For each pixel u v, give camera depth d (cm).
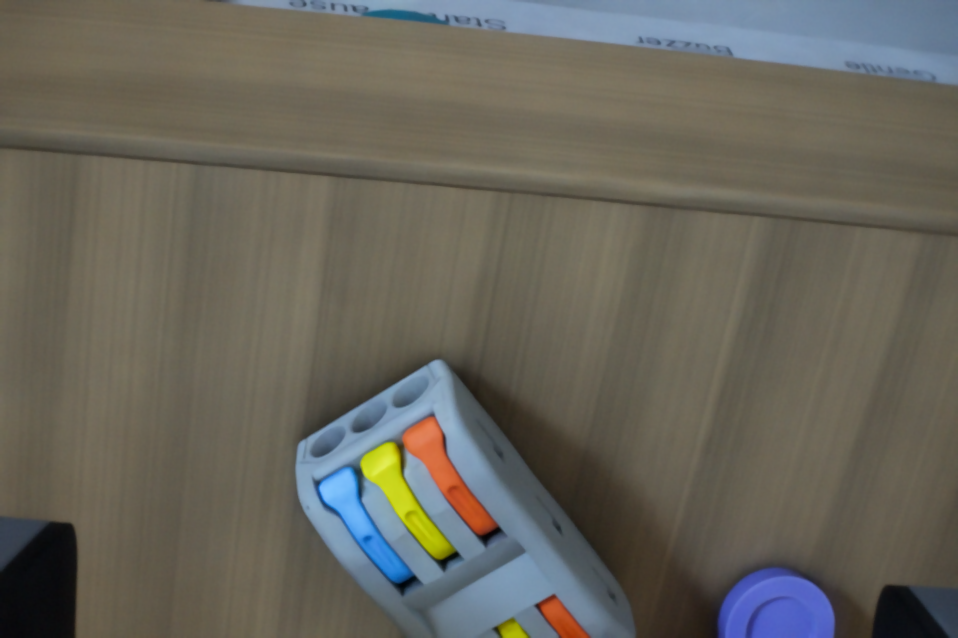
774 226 19.3
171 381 19.5
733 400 20.4
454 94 20.0
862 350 20.2
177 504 20.3
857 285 19.8
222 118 18.6
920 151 20.8
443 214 18.8
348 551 19.1
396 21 21.6
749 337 20.0
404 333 19.5
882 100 22.0
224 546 20.6
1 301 18.8
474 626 19.8
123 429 19.7
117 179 18.2
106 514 20.2
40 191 18.2
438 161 18.6
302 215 18.6
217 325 19.2
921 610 15.1
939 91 22.6
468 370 19.8
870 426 20.7
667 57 22.0
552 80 20.8
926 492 21.3
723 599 21.8
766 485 21.0
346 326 19.3
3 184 18.1
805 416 20.6
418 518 18.9
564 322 19.6
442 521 19.0
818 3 43.1
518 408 20.1
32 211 18.3
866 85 22.3
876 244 19.5
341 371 19.6
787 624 21.5
